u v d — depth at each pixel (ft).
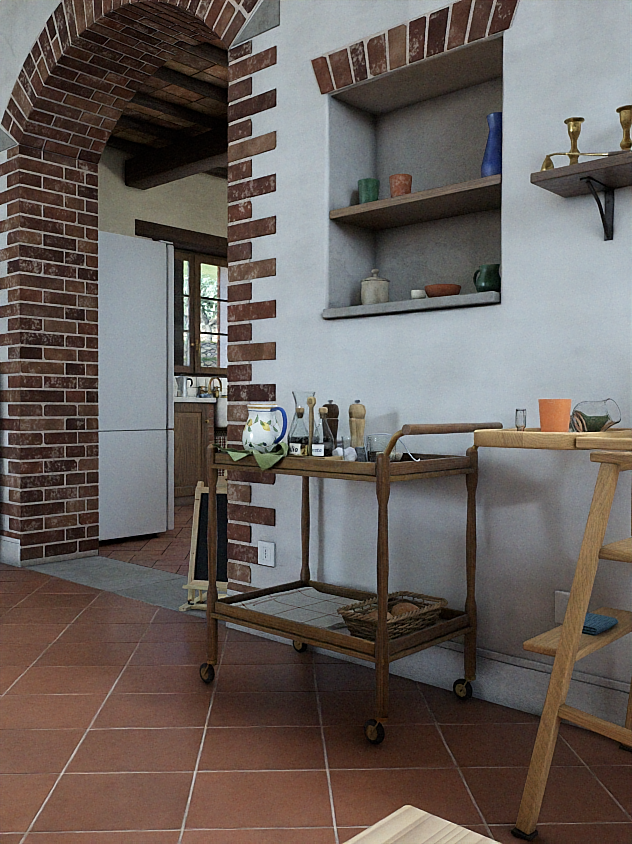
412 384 7.972
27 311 13.452
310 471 6.820
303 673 8.150
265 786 5.721
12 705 7.246
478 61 7.835
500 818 5.286
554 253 6.935
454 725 6.826
